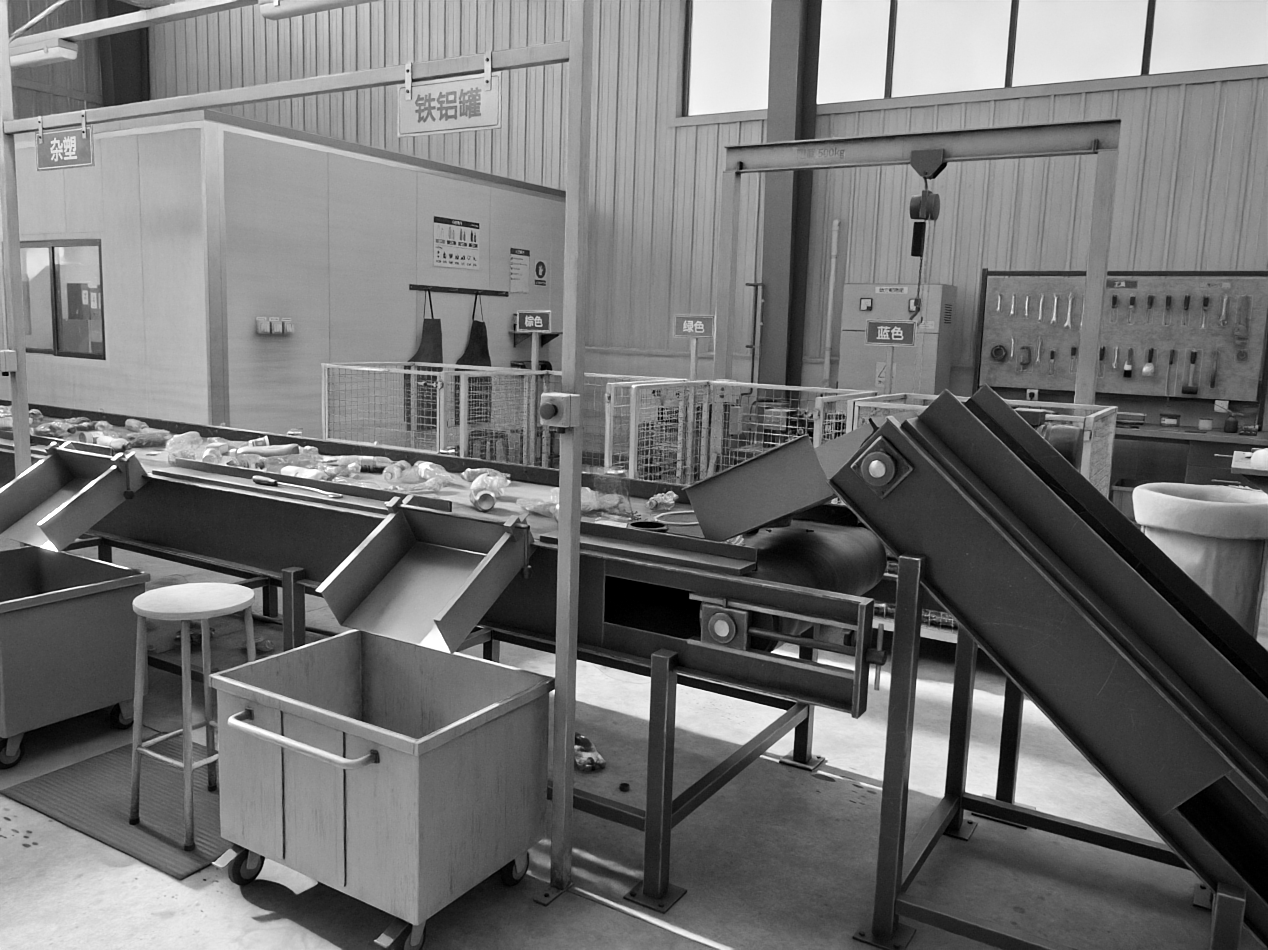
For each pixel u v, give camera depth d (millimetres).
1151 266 7552
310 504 3079
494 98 2407
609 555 2531
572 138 2298
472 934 2367
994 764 3412
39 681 3138
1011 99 7942
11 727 3079
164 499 3518
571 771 2526
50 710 3177
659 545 2577
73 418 5250
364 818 2242
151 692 3799
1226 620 2430
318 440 4286
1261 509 3916
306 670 2716
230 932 2343
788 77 8373
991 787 3237
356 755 2234
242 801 2471
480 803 2337
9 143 3559
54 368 7895
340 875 2296
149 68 13537
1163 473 7641
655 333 9857
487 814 2364
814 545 2797
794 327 9052
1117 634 2102
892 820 2353
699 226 9487
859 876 2678
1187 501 3996
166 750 3284
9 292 3621
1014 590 2202
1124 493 7105
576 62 2271
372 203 7970
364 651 2874
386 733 2160
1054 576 2155
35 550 3747
